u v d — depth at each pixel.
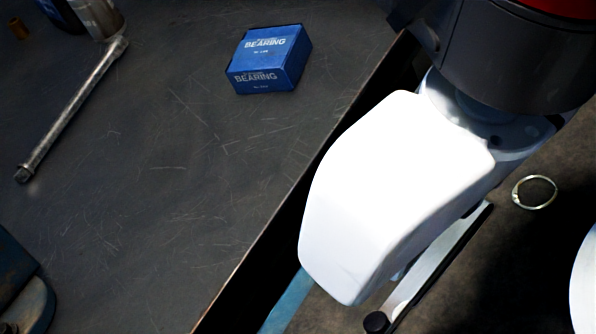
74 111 1.035
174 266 0.788
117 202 0.891
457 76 0.324
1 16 1.354
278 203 0.791
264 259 0.799
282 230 0.813
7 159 1.040
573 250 0.511
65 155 0.994
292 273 1.640
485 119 0.362
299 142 0.841
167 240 0.817
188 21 1.101
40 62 1.187
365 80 0.868
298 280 0.587
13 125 1.093
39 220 0.924
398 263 0.368
